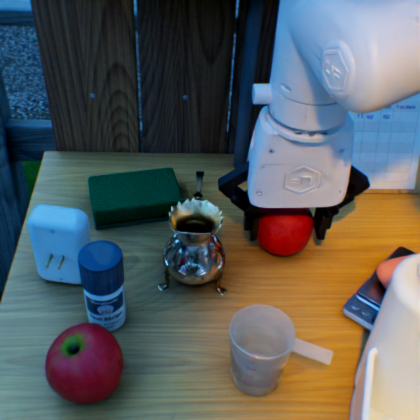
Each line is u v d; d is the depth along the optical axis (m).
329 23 0.423
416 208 0.781
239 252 0.706
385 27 0.398
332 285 0.673
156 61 0.756
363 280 0.681
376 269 0.651
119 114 0.807
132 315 0.629
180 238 0.619
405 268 0.481
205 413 0.549
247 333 0.618
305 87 0.500
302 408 0.558
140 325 0.620
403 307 0.466
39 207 0.603
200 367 0.585
